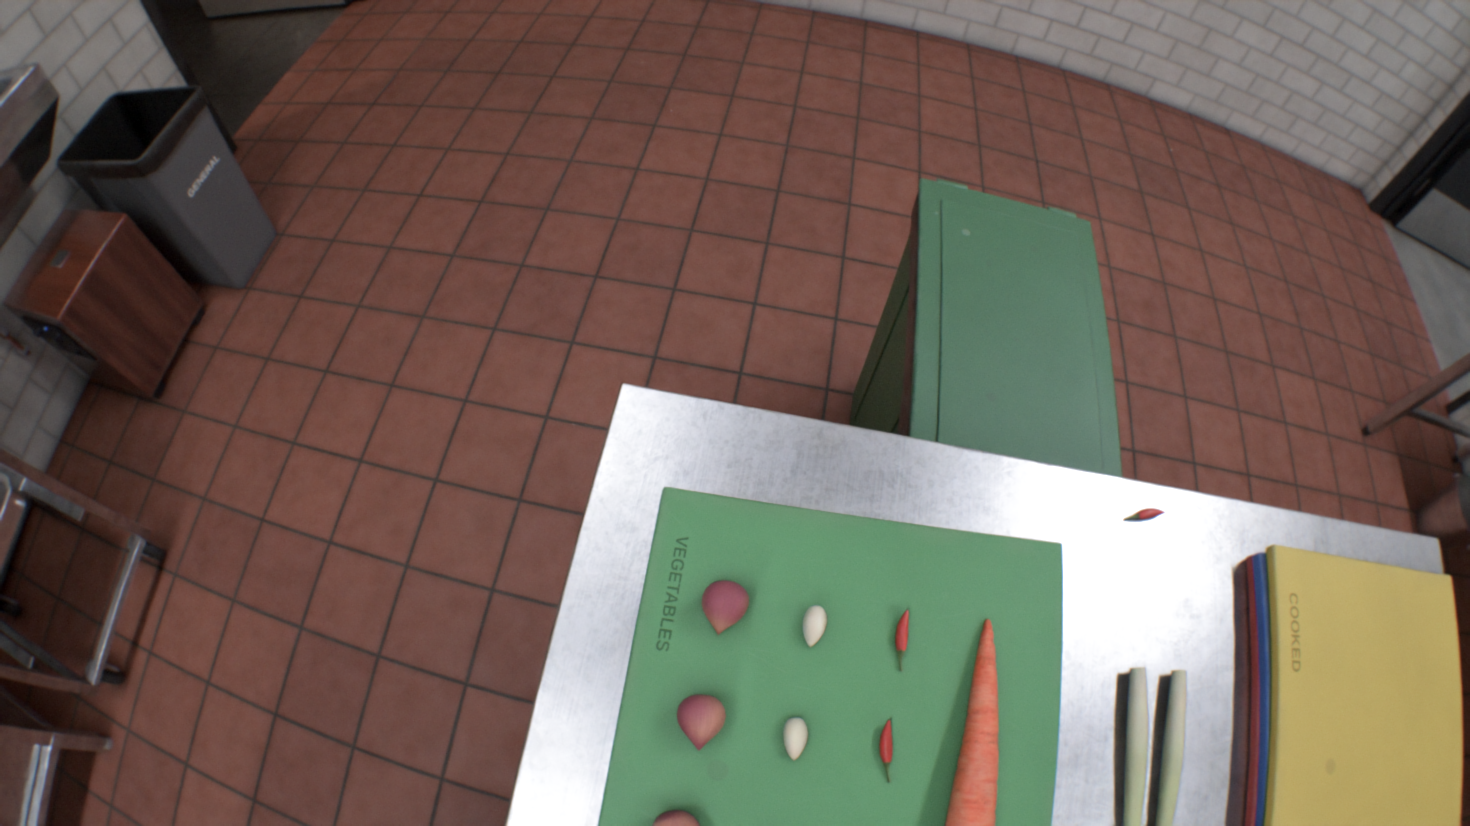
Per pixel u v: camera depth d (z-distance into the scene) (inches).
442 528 52.84
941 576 17.53
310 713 44.98
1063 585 17.92
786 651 16.53
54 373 52.03
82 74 45.97
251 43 86.63
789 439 19.75
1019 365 32.56
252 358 59.38
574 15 86.92
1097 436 30.89
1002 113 80.54
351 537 51.94
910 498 19.04
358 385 58.49
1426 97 63.52
